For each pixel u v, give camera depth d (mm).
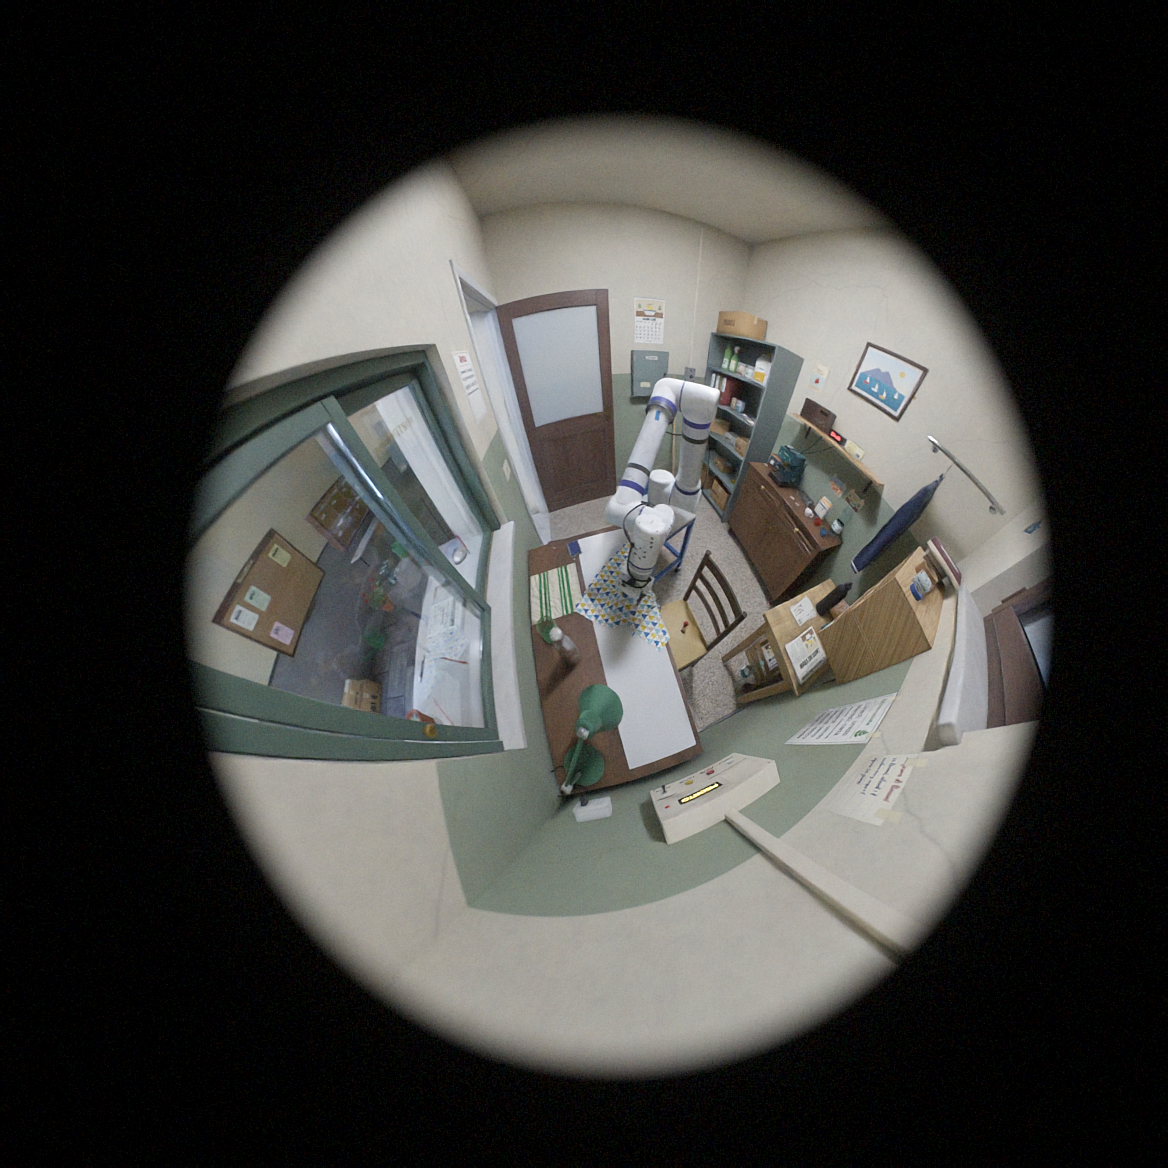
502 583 758
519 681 693
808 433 1046
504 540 863
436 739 275
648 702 797
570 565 1105
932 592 246
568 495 2340
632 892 158
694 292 813
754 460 1604
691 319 1039
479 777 305
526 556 1162
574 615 978
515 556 961
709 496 2423
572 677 852
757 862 134
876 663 361
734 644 1657
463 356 404
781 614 968
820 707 491
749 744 613
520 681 701
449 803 199
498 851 232
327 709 89
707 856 192
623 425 1970
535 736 666
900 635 275
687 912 103
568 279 660
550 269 562
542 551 1160
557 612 986
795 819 166
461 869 139
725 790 310
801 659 828
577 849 300
